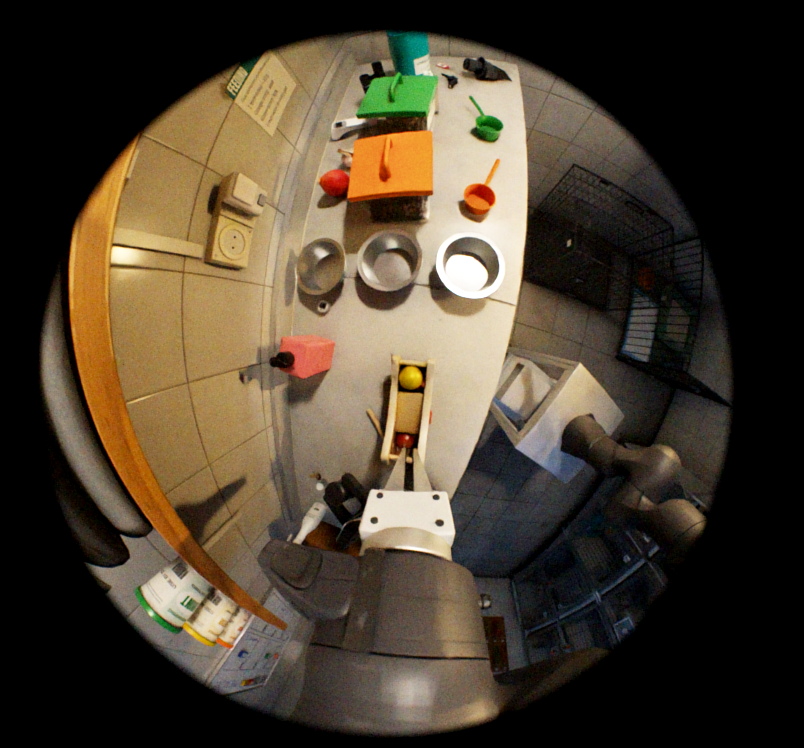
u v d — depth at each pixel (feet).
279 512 1.977
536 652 2.084
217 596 0.526
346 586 0.193
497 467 4.587
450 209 1.086
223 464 1.161
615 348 2.964
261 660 1.091
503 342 1.269
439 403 1.511
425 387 1.165
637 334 2.606
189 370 0.832
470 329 1.308
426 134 0.630
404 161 0.725
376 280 1.324
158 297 0.550
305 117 0.737
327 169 1.154
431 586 0.185
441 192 1.056
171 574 0.360
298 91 0.509
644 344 2.573
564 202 2.103
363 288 1.411
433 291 1.300
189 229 0.565
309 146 0.924
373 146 0.719
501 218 1.011
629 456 0.853
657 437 2.790
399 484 0.572
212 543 0.948
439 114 0.776
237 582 1.158
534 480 4.406
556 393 1.730
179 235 0.530
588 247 2.550
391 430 1.189
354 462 1.884
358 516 1.231
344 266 1.223
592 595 1.923
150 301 0.515
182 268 0.623
